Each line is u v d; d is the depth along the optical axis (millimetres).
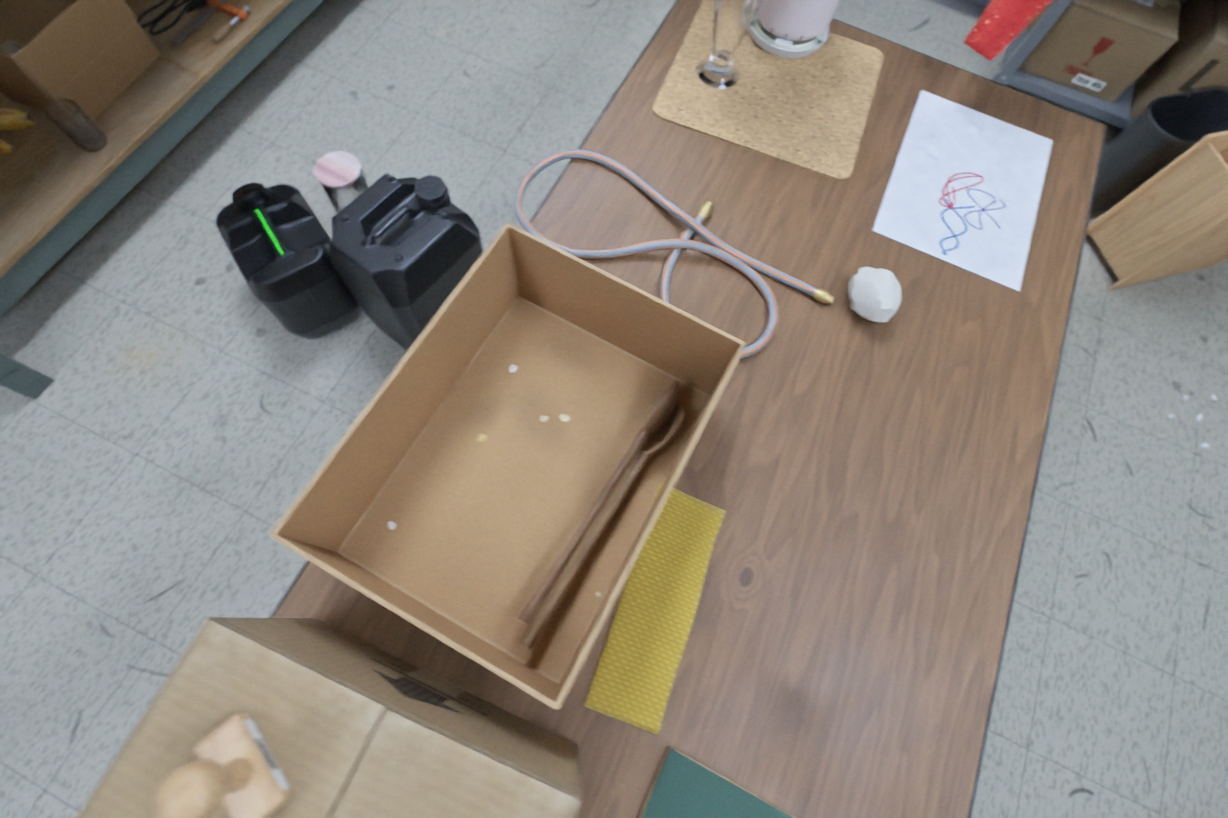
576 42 1971
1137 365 1684
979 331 759
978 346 751
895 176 842
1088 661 1378
